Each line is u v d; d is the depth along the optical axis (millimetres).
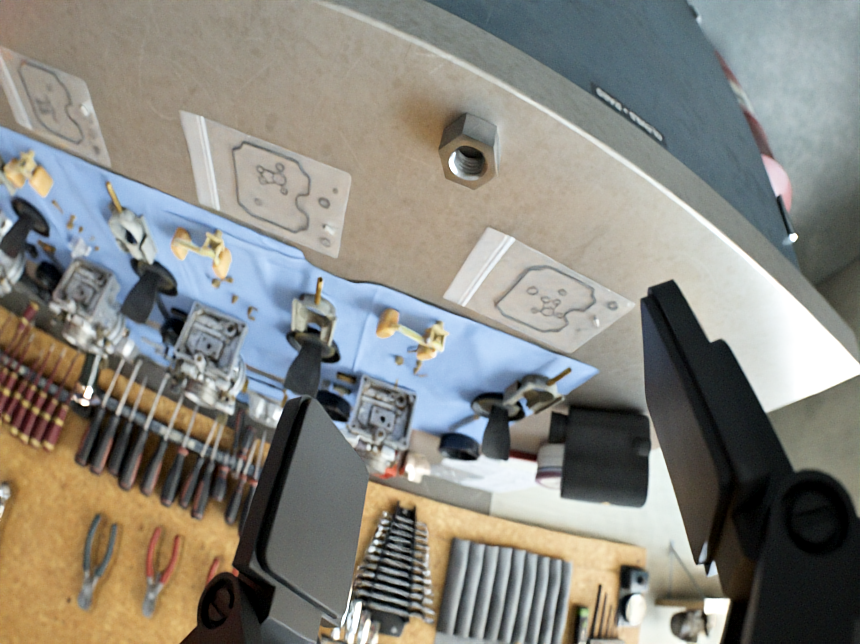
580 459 418
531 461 650
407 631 795
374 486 896
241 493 765
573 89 204
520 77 189
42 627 517
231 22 176
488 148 195
